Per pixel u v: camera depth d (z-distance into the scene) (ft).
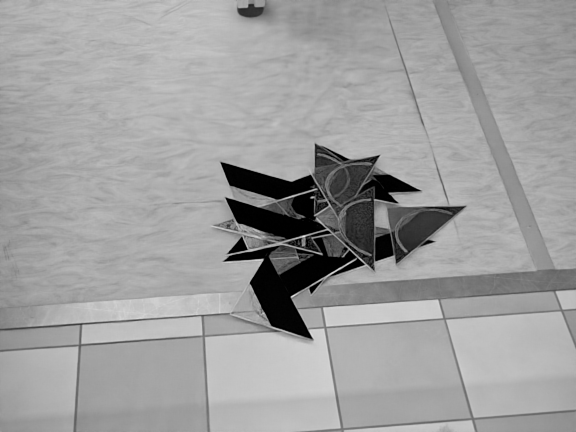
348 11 5.748
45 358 3.926
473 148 4.870
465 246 4.386
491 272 4.274
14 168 4.742
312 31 5.597
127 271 4.265
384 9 5.766
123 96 5.154
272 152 4.838
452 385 3.844
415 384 3.846
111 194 4.615
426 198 4.608
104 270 4.269
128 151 4.837
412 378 3.867
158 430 3.689
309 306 4.116
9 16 5.689
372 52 5.453
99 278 4.235
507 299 4.164
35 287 4.196
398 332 4.032
